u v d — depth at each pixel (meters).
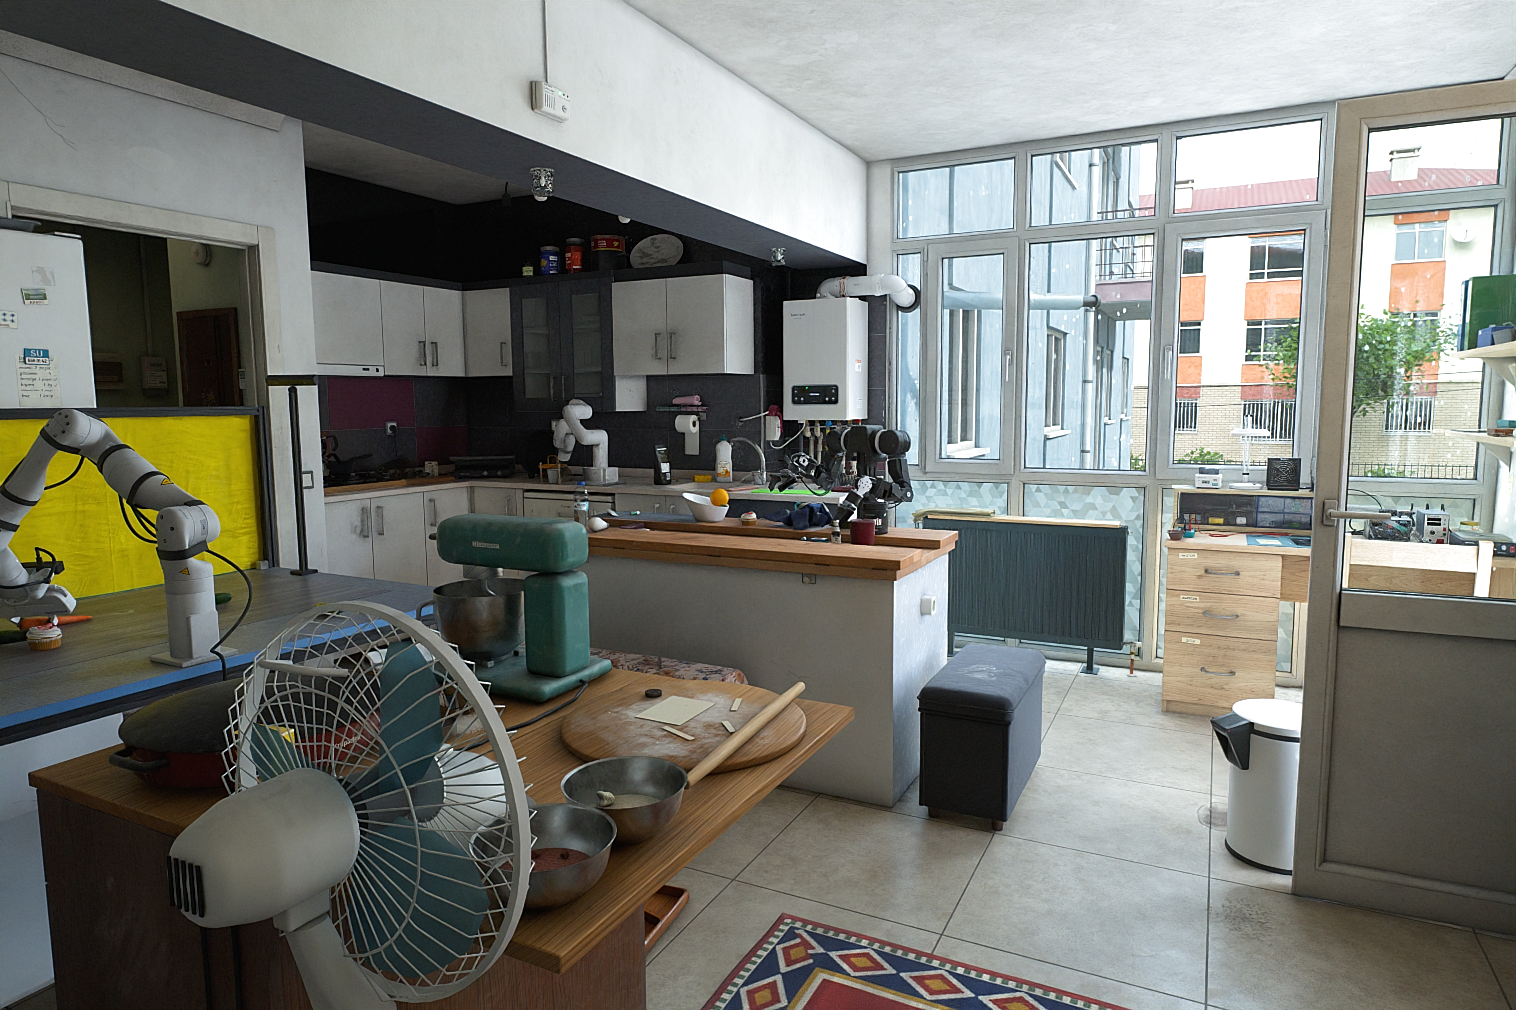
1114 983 2.090
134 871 1.250
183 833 0.767
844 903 2.430
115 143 3.397
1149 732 3.653
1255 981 2.093
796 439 5.224
